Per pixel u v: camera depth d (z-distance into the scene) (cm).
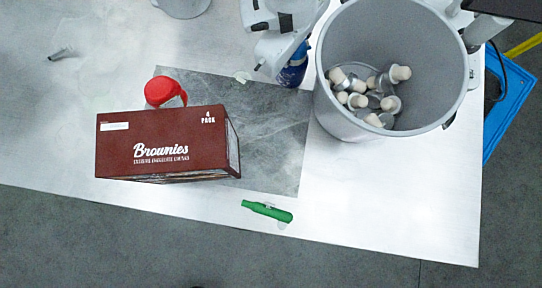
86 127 73.1
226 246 148.8
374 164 73.0
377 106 72.8
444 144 74.4
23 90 74.6
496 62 156.1
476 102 76.9
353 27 62.6
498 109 150.9
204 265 146.8
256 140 73.3
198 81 76.0
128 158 43.6
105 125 44.6
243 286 145.3
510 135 163.8
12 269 144.0
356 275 147.5
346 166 72.7
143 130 44.6
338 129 64.2
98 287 143.5
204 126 44.9
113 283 144.0
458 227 70.5
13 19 78.4
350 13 57.0
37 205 150.3
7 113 73.3
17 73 75.5
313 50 78.6
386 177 72.4
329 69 76.6
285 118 74.6
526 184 158.6
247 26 48.1
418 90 66.0
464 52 52.7
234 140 60.6
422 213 70.9
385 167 72.9
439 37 56.7
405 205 71.2
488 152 144.4
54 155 71.5
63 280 143.6
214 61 77.3
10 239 146.7
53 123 73.1
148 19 79.3
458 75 53.6
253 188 71.0
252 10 47.9
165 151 44.0
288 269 147.4
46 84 75.1
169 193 70.5
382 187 71.9
